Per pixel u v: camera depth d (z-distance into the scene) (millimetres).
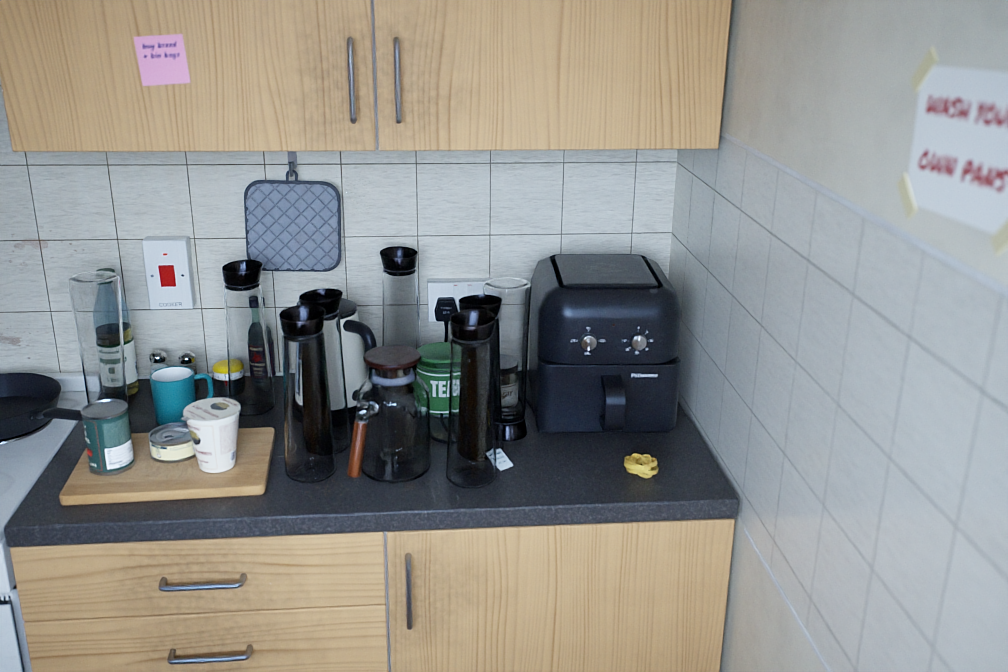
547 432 1908
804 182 1419
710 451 1907
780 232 1523
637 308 1800
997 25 959
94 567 1645
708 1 1680
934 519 1092
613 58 1699
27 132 1657
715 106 1743
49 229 2035
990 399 982
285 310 1691
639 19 1680
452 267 2139
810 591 1439
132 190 2022
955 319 1041
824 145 1356
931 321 1088
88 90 1643
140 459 1778
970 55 1005
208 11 1616
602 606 1761
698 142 1763
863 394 1255
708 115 1747
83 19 1604
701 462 1827
